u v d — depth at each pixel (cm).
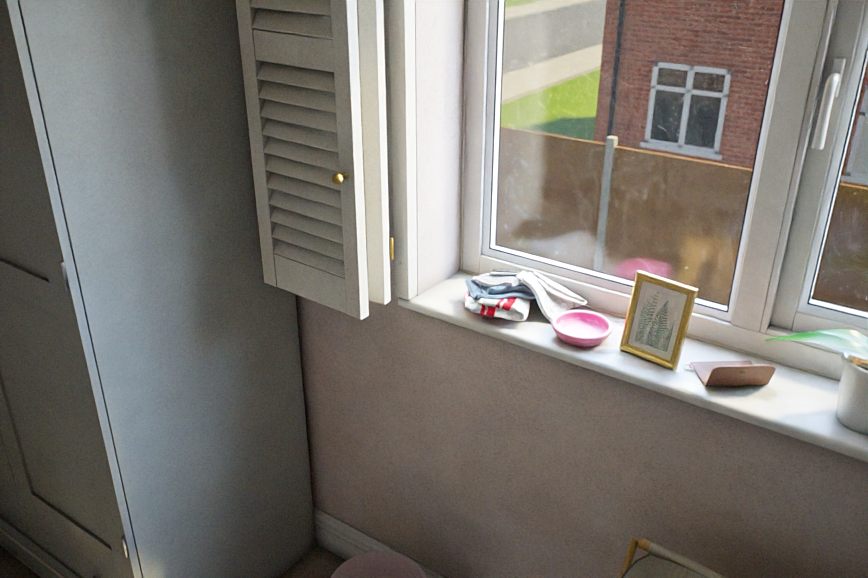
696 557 165.7
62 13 139.1
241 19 162.5
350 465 224.5
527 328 171.6
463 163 185.7
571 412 171.2
